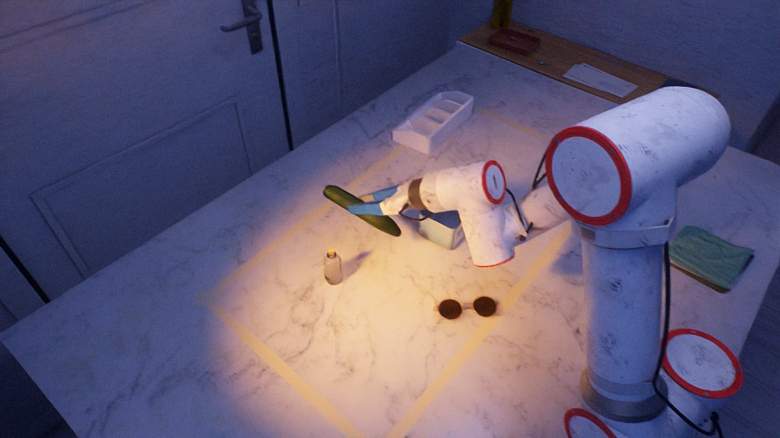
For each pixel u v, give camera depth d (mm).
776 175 1460
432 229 1236
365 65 2123
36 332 1080
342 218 1319
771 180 1445
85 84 1334
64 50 1259
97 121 1404
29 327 1088
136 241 1696
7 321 1496
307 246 1253
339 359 1046
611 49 2005
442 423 960
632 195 542
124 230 1640
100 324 1095
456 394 999
